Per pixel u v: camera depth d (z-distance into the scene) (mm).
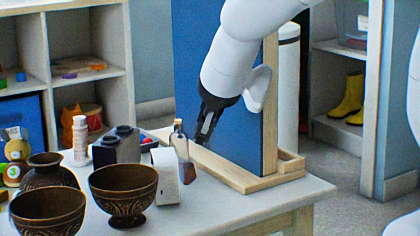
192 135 1431
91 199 1200
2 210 1163
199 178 1280
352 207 2255
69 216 962
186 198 1195
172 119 3231
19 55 2793
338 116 2849
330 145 2834
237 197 1193
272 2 836
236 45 940
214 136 1351
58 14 2854
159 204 1163
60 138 2859
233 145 1295
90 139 2837
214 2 1256
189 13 1344
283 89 2286
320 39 2806
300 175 1266
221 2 1236
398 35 2125
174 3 1389
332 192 1225
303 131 2971
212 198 1192
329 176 2516
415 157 2337
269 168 1244
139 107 3218
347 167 2595
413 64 747
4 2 2494
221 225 1095
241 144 1270
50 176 1156
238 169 1278
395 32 2113
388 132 2218
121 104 2810
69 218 963
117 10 2666
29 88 2490
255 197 1191
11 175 1239
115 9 2681
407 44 2161
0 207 1147
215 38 960
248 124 1236
